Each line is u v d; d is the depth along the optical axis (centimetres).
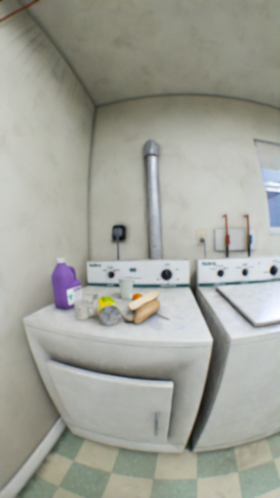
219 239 110.7
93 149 125.3
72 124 91.7
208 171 110.9
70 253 102.7
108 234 126.3
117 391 40.9
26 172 60.6
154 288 97.0
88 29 32.2
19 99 41.1
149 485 21.1
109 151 123.0
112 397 41.4
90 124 118.8
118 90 103.6
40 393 54.5
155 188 109.0
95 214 127.4
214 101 104.0
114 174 123.2
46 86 54.0
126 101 117.8
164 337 42.3
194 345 39.2
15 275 57.3
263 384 35.4
